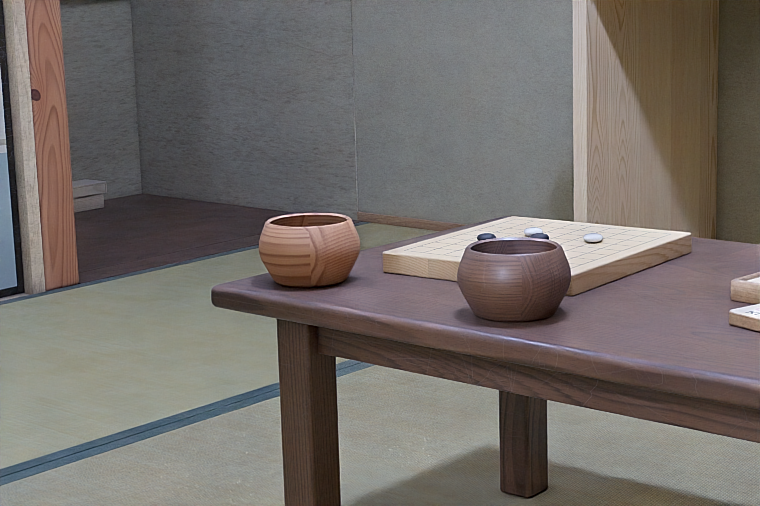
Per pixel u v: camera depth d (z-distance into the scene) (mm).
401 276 1615
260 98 4043
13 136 3102
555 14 3395
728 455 2044
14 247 3131
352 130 3846
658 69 2985
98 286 3205
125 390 2434
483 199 3613
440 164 3681
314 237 1551
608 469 2004
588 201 2855
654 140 3001
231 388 2427
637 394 1336
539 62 3444
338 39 3827
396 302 1498
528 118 3489
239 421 2256
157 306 3007
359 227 3791
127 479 2021
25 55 3070
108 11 4269
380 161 3806
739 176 3163
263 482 1994
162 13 4241
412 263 1611
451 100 3627
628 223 2964
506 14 3482
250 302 1562
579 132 2837
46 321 2910
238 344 2698
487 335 1369
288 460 1627
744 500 1879
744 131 3139
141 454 2120
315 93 3909
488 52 3533
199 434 2200
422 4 3637
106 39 4274
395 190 3789
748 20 3093
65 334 2806
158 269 3357
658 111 3001
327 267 1559
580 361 1302
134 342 2733
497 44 3512
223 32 4094
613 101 2881
